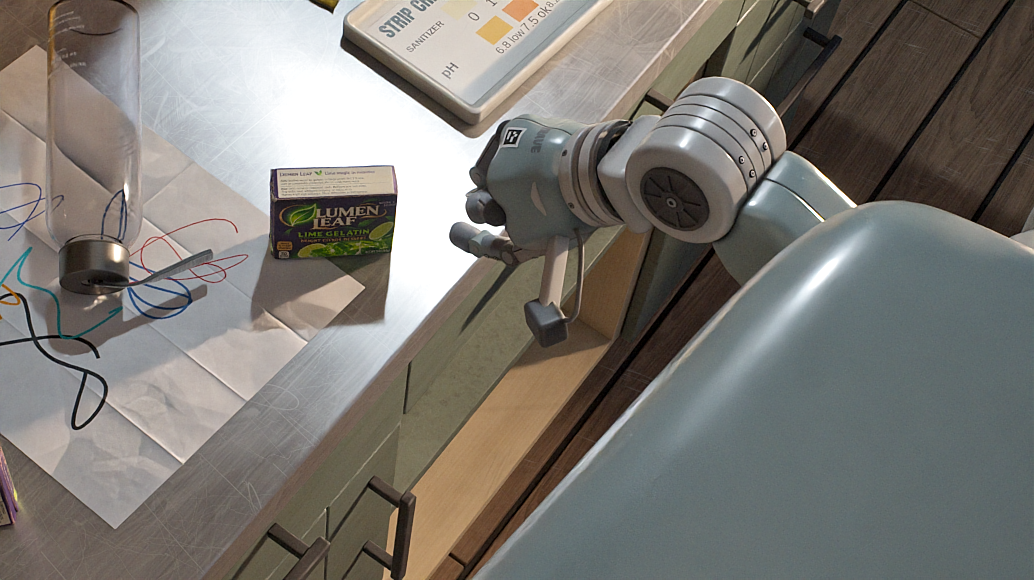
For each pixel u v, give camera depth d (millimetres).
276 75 1239
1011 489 427
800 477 423
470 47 1270
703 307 2257
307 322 1120
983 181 2438
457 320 1290
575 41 1291
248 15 1270
